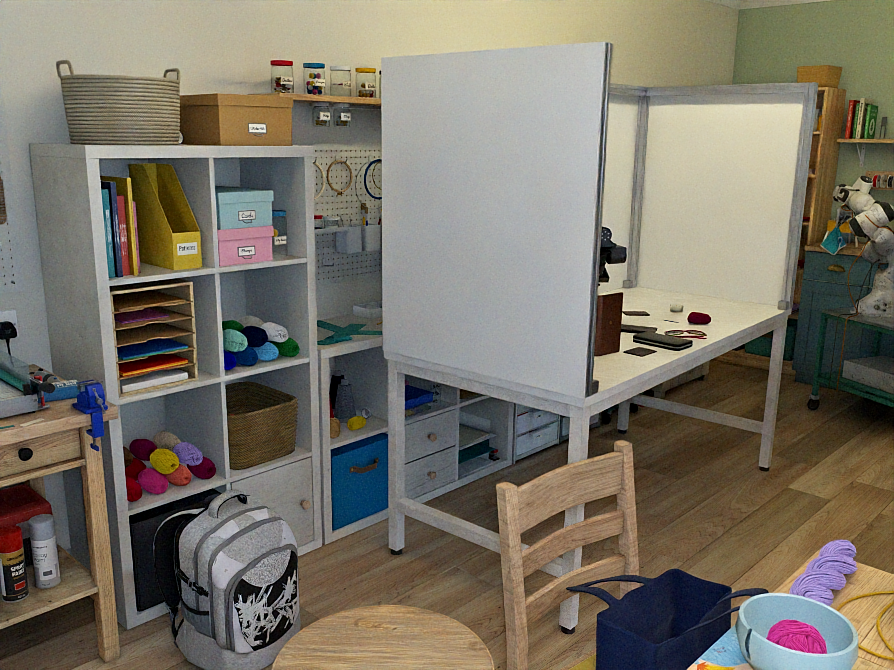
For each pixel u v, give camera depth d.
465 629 1.216
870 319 4.328
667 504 3.449
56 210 2.377
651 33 4.821
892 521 3.321
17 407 2.092
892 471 3.829
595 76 2.129
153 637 2.488
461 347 2.590
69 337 2.463
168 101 2.376
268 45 2.989
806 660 1.073
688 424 4.425
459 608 2.664
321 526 3.035
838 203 5.313
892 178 4.980
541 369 2.402
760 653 1.107
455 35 3.666
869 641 1.251
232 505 2.392
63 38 2.477
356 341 3.015
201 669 2.342
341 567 2.907
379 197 3.392
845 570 1.400
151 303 2.441
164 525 2.371
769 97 3.558
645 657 1.391
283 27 3.021
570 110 2.193
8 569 2.195
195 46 2.786
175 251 2.474
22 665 2.349
